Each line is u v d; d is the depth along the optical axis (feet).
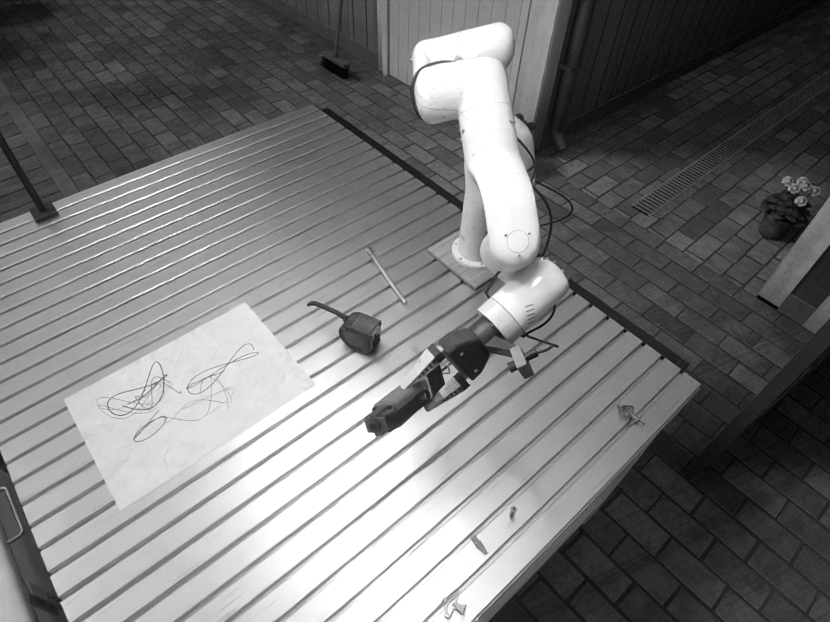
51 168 9.574
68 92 11.366
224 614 2.756
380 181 5.241
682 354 7.276
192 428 3.440
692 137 10.929
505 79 2.649
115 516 3.060
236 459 3.315
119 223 4.701
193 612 2.790
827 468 6.231
